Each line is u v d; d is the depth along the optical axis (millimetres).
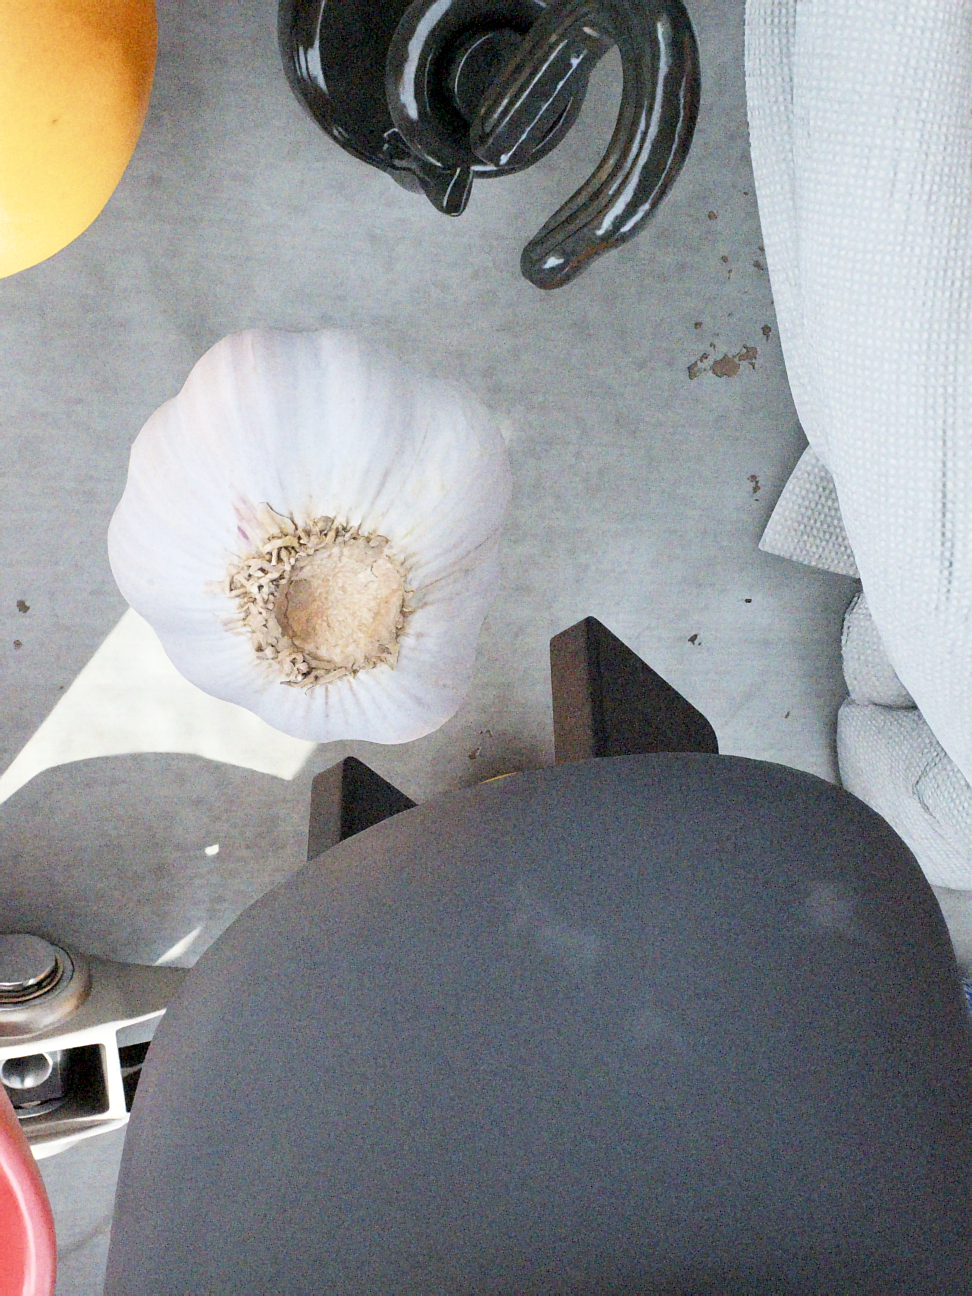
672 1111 128
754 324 353
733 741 397
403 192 321
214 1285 136
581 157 327
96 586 338
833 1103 130
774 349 356
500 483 273
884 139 294
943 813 386
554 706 175
